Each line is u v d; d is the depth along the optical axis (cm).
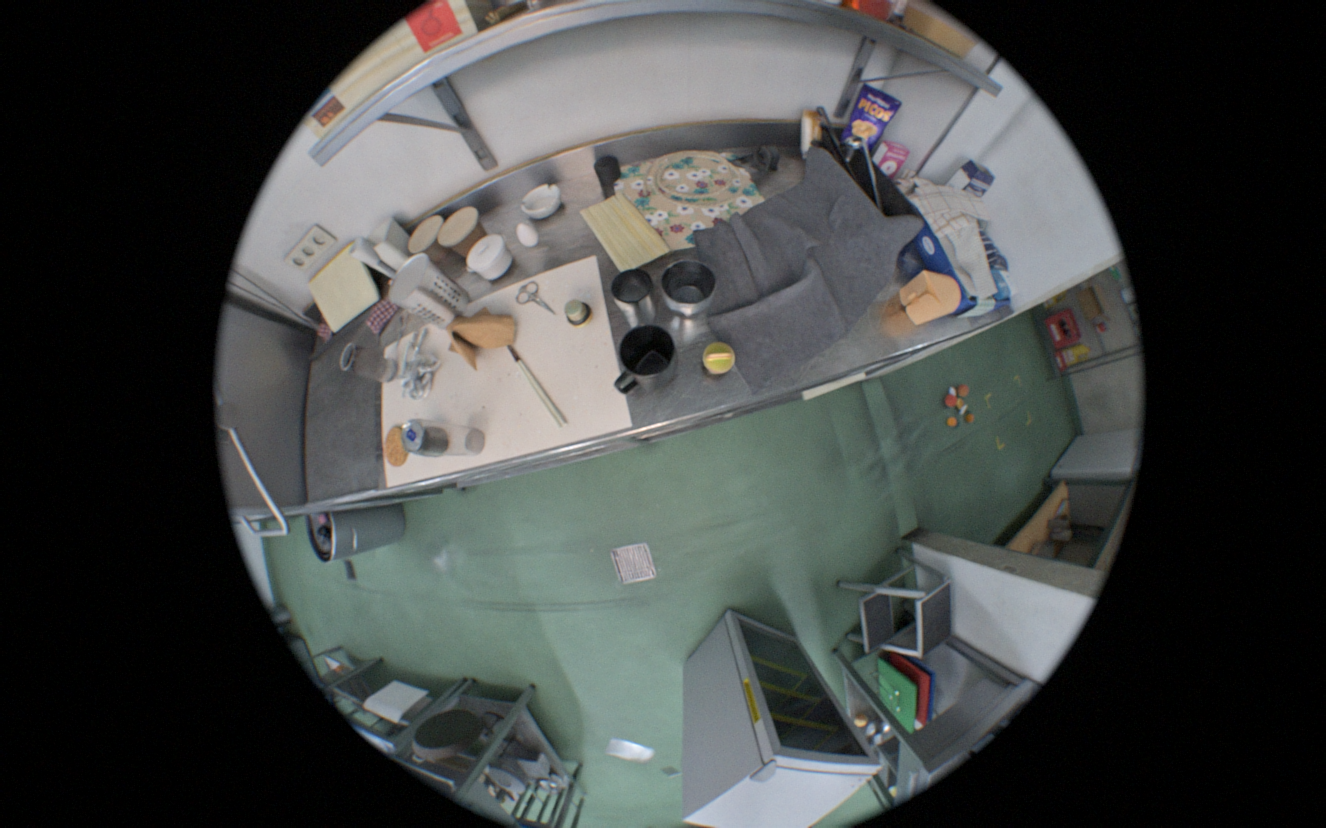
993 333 148.7
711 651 99.6
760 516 128.4
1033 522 96.0
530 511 129.7
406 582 116.6
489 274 50.7
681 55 35.7
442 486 106.6
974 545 79.2
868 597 97.4
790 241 52.3
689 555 124.9
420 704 70.1
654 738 97.0
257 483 25.6
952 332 50.1
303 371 49.3
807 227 55.1
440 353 50.4
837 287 51.6
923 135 40.0
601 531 127.8
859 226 49.2
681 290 49.2
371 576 115.1
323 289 44.6
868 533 124.0
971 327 50.5
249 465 24.1
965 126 30.4
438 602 115.1
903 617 110.4
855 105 46.9
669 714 102.2
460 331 41.4
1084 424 114.8
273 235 23.2
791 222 55.1
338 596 106.9
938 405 137.7
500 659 108.5
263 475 28.9
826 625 113.4
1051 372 140.9
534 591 120.1
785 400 124.3
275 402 37.1
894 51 29.5
